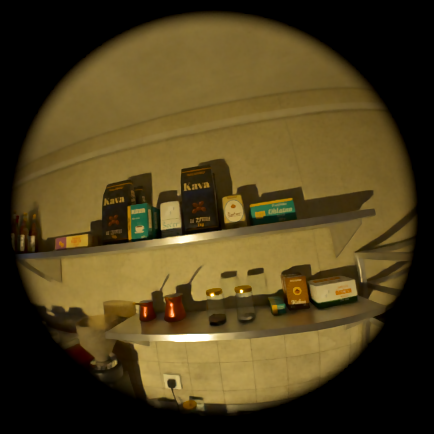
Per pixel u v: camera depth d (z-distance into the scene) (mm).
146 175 967
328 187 809
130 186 779
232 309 754
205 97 923
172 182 935
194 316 720
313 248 772
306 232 789
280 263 783
